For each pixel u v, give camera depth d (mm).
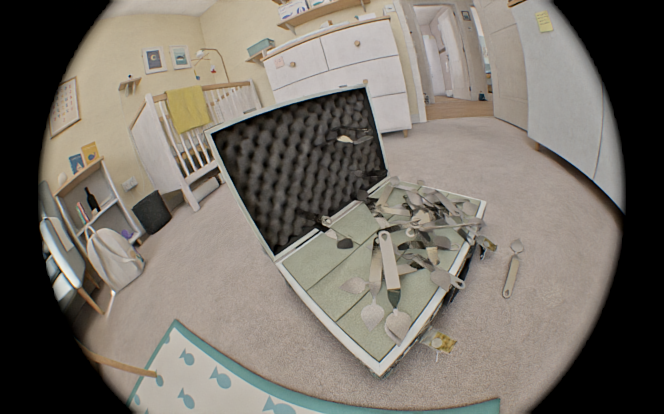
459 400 118
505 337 168
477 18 2489
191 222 979
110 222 774
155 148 933
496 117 1334
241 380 218
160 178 1103
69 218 349
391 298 229
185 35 1278
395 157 991
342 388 201
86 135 519
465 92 2783
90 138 566
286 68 1175
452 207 322
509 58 759
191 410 124
